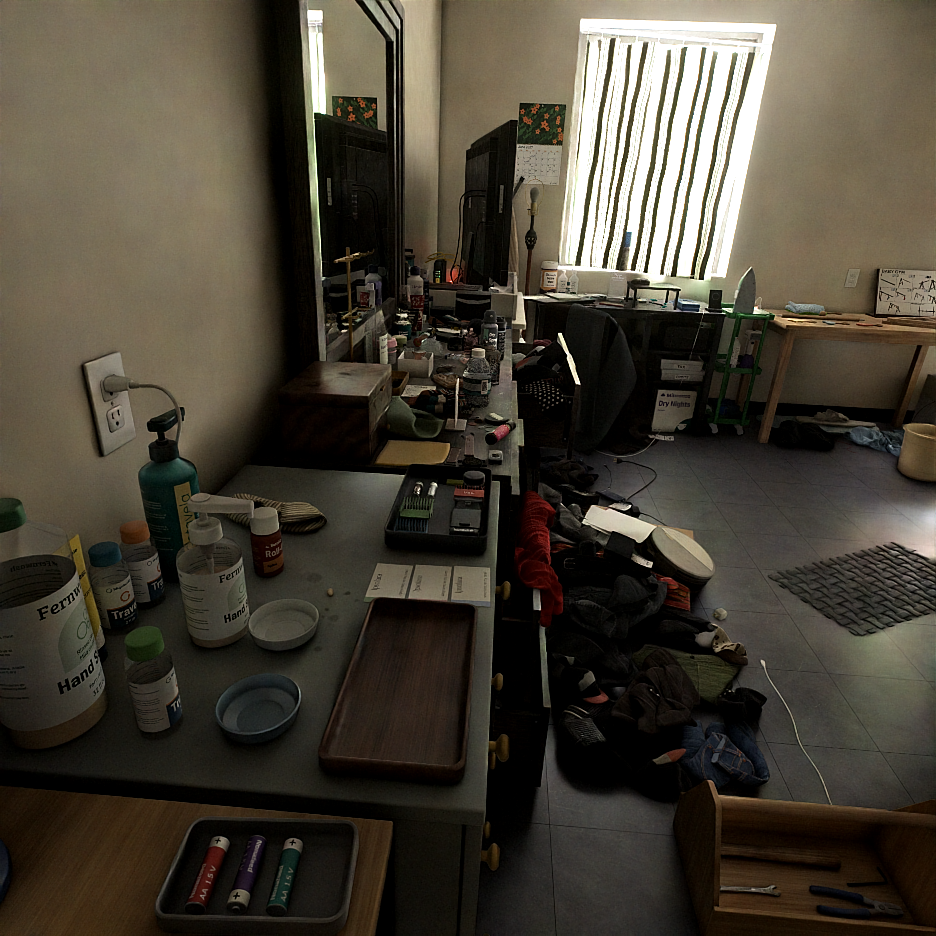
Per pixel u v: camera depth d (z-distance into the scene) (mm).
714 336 3693
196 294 956
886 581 2452
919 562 2596
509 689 1740
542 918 1252
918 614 2249
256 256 1175
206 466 1026
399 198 2234
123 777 532
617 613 2027
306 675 653
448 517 982
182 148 889
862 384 4274
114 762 545
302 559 858
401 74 2106
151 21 796
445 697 625
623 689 1854
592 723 1626
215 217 1002
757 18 3489
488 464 1193
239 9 1039
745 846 1379
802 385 4305
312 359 1358
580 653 1855
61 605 522
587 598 2010
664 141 3805
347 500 1029
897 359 4190
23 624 501
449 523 964
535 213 3977
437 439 1306
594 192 3916
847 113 3642
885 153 3711
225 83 1006
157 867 463
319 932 417
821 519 2942
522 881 1319
